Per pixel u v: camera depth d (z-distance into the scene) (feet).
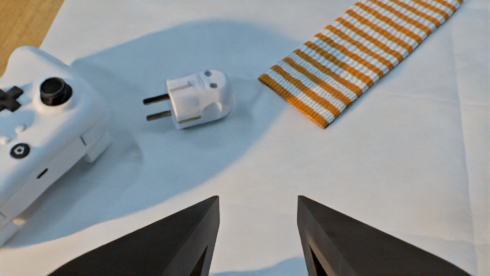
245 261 0.988
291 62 1.276
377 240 0.330
